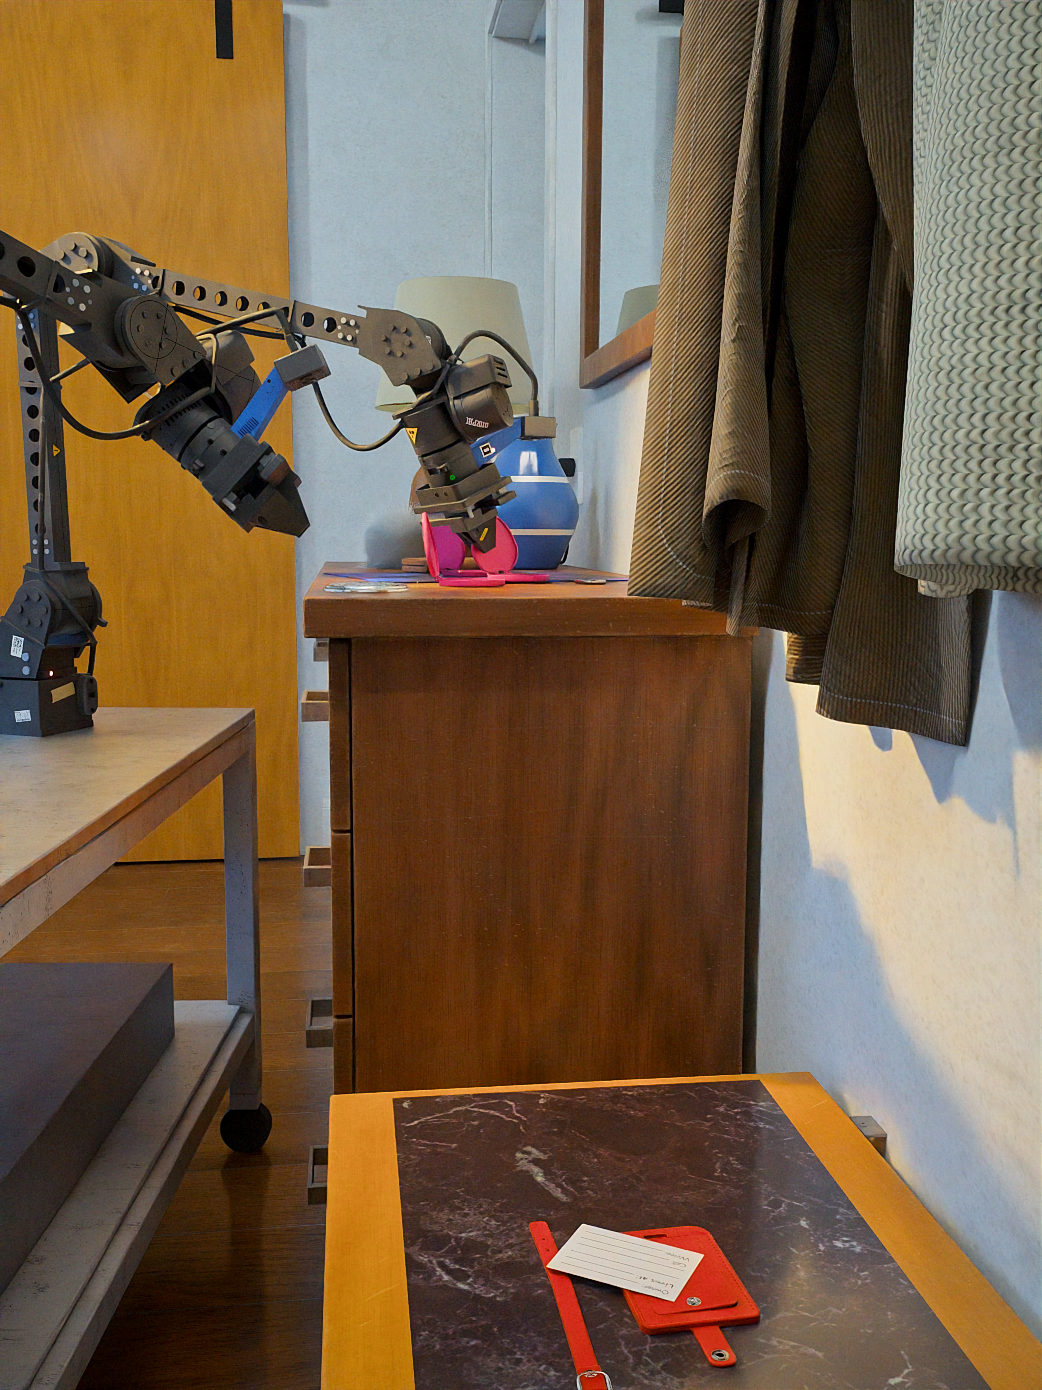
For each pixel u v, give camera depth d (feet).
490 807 3.922
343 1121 3.202
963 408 1.784
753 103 2.600
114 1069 4.864
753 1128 3.169
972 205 1.785
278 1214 5.689
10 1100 4.328
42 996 5.275
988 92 1.773
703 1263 2.556
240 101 10.824
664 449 2.804
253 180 10.912
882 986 3.170
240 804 5.998
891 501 2.816
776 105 2.623
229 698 11.419
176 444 3.957
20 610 5.162
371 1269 2.571
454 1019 3.990
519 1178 2.919
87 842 3.723
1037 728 2.446
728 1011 4.103
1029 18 1.739
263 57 10.805
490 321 6.756
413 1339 2.348
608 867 3.993
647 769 3.970
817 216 2.718
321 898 10.492
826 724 3.512
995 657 2.599
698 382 2.771
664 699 3.949
